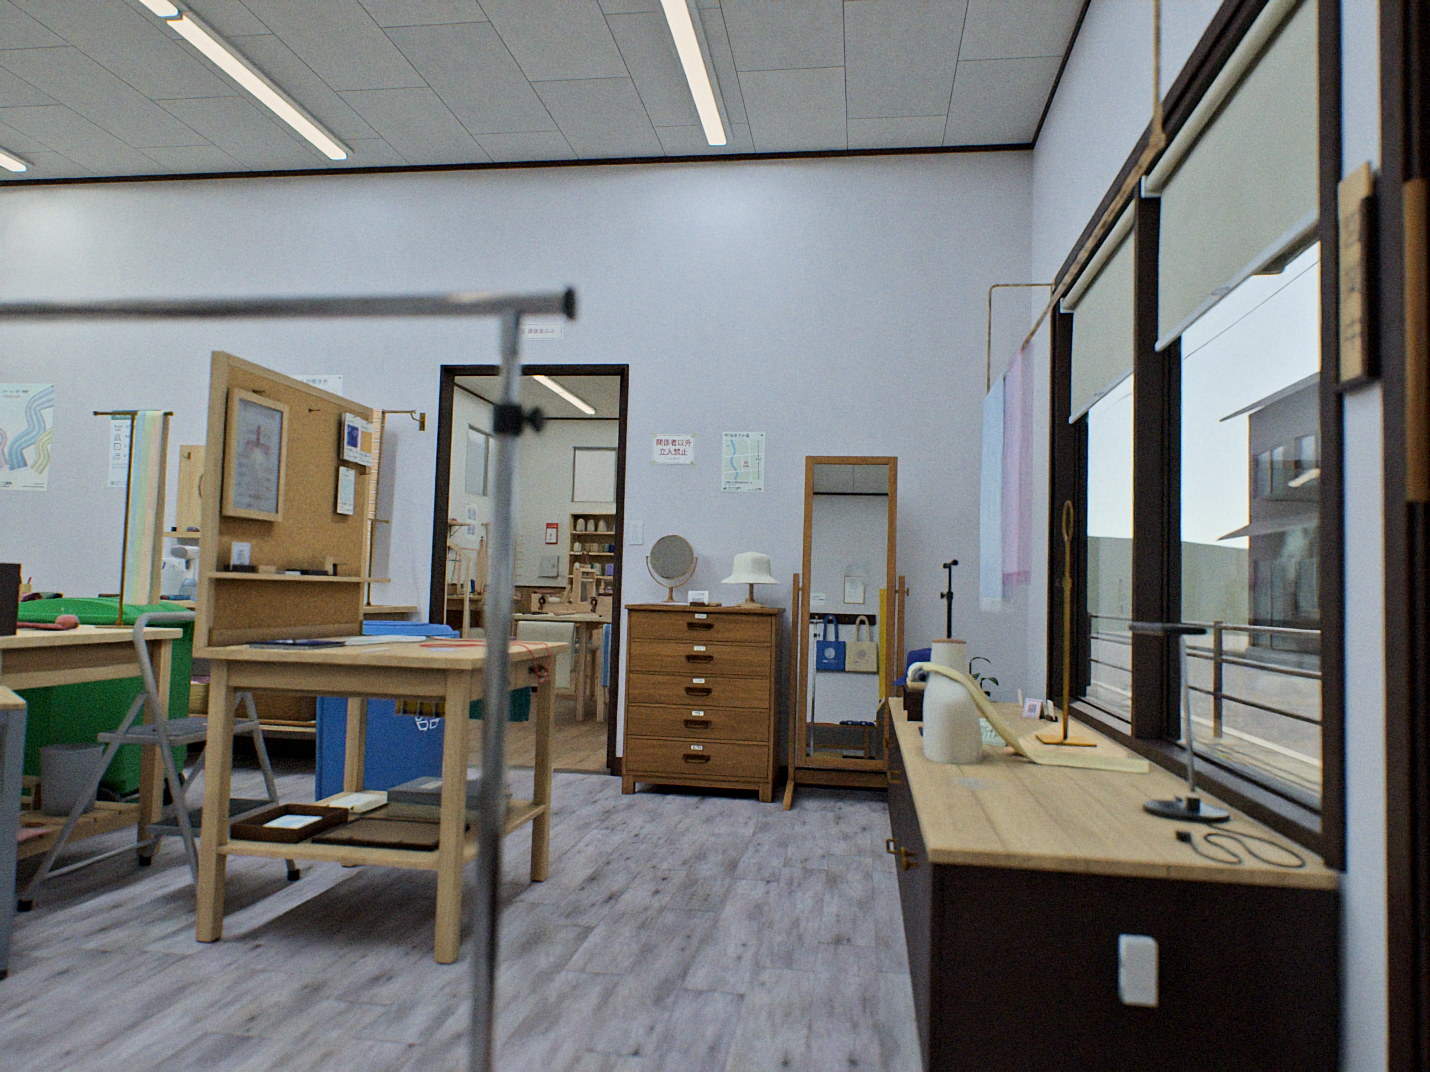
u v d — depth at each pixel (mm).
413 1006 2132
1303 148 1892
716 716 4358
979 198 4738
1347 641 1575
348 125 4736
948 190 4762
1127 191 1942
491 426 980
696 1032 2047
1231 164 2270
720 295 4896
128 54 4149
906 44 3900
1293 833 1755
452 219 5129
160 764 3245
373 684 2444
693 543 4841
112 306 1050
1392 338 1432
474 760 5140
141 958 2354
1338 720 1574
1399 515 1403
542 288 5034
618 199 5004
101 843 3346
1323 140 1666
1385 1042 1438
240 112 4636
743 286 4882
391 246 5170
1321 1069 1547
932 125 4562
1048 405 4184
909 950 2235
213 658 2474
